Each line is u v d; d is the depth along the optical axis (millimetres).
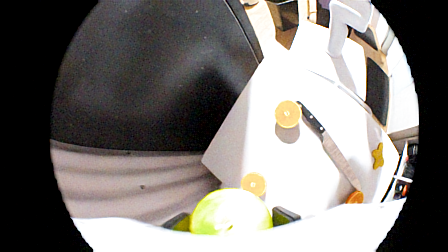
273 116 315
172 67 259
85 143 114
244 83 571
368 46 516
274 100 319
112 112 176
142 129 279
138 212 165
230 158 353
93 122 131
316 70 410
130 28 106
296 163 272
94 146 146
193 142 517
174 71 271
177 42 223
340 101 232
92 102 113
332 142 229
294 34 1094
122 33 99
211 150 386
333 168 223
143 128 281
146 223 148
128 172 232
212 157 381
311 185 244
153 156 372
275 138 306
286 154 287
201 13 204
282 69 317
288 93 303
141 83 213
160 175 323
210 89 422
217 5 211
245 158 334
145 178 268
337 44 284
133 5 66
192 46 263
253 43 435
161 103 294
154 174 305
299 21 1062
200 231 55
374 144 159
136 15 94
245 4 1535
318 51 404
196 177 451
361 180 167
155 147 352
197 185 402
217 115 550
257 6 1419
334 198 203
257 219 61
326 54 384
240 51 413
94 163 141
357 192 149
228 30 306
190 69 307
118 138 217
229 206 67
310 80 277
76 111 71
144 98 242
